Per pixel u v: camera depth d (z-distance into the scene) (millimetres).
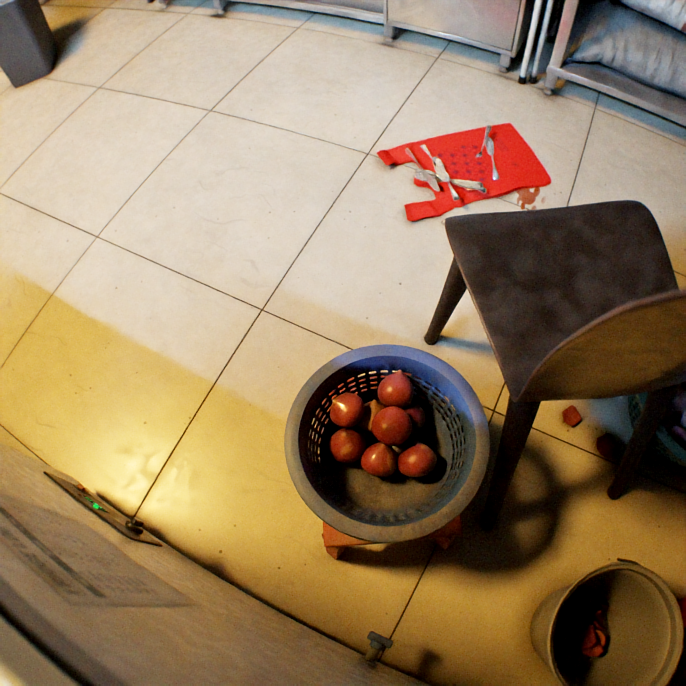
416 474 793
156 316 1261
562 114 1550
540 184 1396
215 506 1039
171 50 1857
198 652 386
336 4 1714
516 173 1405
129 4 2140
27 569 323
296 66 1724
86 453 1101
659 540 942
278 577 966
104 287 1314
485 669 858
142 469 1081
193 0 2076
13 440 1120
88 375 1194
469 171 1411
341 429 834
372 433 880
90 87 1789
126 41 1943
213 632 481
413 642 894
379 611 927
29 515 472
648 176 1414
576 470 1031
